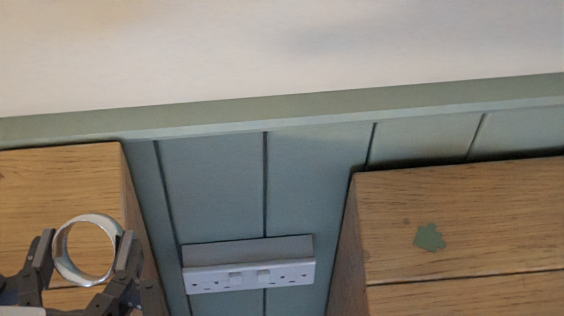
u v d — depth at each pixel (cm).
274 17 95.0
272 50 100.2
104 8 91.3
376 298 118.3
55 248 86.1
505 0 95.9
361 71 105.4
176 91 105.8
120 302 83.6
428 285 118.8
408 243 120.1
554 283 119.0
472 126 117.2
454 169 122.6
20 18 91.6
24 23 92.3
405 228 120.6
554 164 122.9
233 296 165.4
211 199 129.4
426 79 108.1
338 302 151.0
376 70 105.5
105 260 103.8
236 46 98.9
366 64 104.2
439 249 120.0
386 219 120.9
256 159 120.0
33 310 70.5
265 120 107.8
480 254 119.9
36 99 104.7
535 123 117.9
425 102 108.4
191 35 96.5
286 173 124.3
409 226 120.7
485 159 125.7
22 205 105.2
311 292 167.1
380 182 122.1
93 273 103.4
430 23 98.3
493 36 101.5
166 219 134.0
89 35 95.0
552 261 119.7
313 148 118.7
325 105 108.2
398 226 120.7
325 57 102.3
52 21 92.4
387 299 118.3
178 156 117.5
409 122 114.8
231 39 97.7
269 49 100.0
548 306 118.3
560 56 106.3
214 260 141.8
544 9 97.9
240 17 94.5
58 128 107.2
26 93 103.5
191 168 120.7
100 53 97.9
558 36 102.6
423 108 108.4
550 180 122.4
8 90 102.6
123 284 82.3
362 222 120.8
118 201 105.4
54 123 107.3
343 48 101.0
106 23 93.4
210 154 117.7
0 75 99.9
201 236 140.5
